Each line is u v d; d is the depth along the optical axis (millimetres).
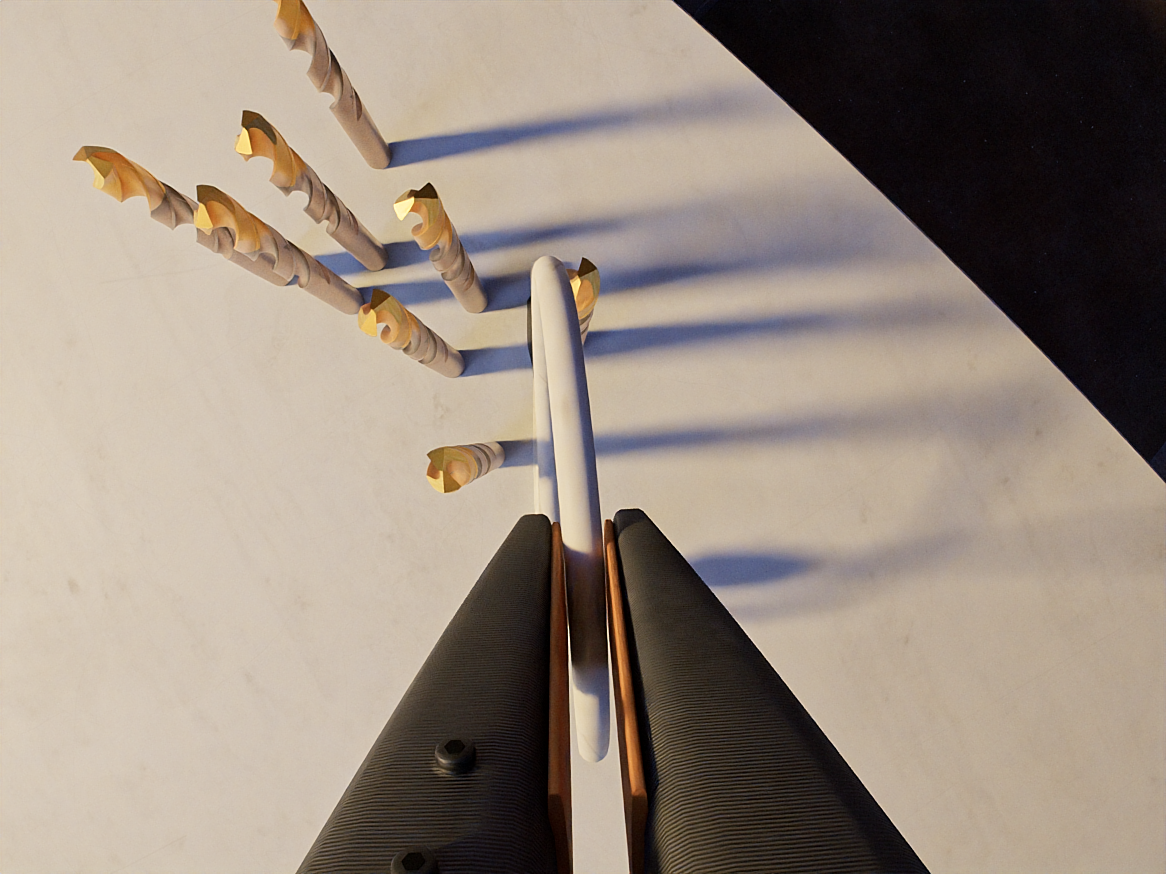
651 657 77
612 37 306
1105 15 1109
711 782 61
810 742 65
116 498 302
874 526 307
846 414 307
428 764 65
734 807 59
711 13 1099
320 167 304
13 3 302
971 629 307
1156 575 309
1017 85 1106
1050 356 1105
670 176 306
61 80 302
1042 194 1106
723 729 67
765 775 62
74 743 302
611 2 306
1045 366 308
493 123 305
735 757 64
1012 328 308
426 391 304
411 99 305
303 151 304
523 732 68
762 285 307
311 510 304
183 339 303
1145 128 1109
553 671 77
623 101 306
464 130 305
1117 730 308
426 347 219
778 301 307
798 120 307
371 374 304
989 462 308
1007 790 308
